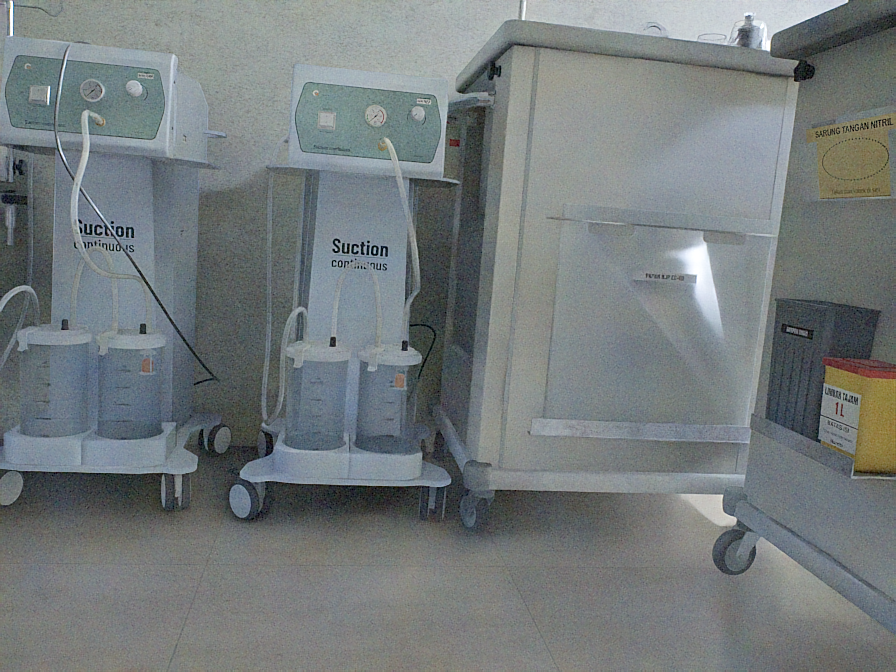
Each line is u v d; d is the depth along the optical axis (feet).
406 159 5.219
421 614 4.406
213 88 6.813
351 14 6.892
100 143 5.041
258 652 3.897
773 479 4.908
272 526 5.490
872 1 3.922
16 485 5.485
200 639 3.974
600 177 5.282
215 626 4.109
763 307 5.611
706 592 4.972
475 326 5.896
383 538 5.431
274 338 7.227
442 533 5.602
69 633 3.936
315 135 5.135
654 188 5.351
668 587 5.002
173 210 5.987
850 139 3.920
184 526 5.373
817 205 4.614
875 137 3.742
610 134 5.246
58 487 5.918
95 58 5.045
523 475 5.432
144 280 5.326
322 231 5.686
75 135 5.013
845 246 4.343
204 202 6.948
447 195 7.265
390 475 5.535
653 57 5.139
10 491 5.434
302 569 4.855
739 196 5.453
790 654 4.280
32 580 4.451
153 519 5.452
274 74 6.871
